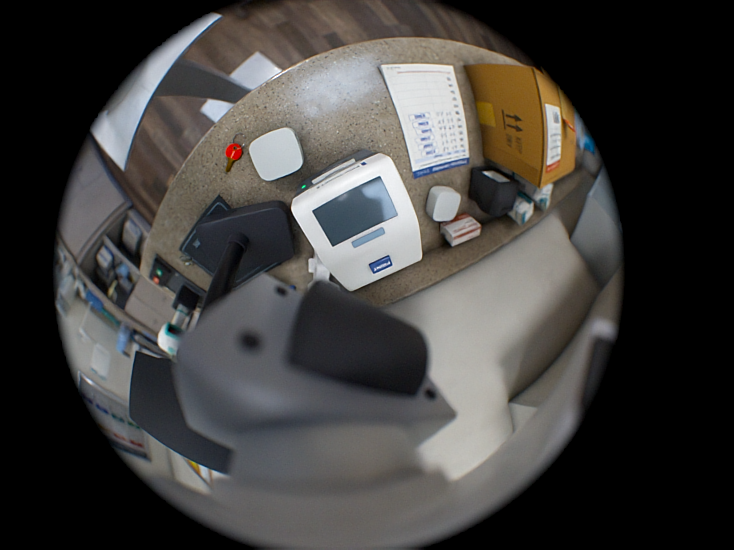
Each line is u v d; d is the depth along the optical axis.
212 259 0.275
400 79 0.121
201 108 0.443
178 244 0.262
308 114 0.163
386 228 0.180
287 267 0.375
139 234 0.734
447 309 0.319
